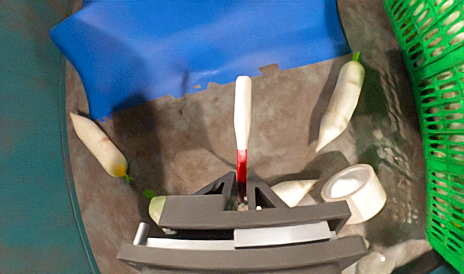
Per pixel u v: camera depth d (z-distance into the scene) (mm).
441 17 175
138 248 64
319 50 323
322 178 316
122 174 316
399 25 280
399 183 306
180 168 330
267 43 328
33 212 235
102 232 334
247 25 319
